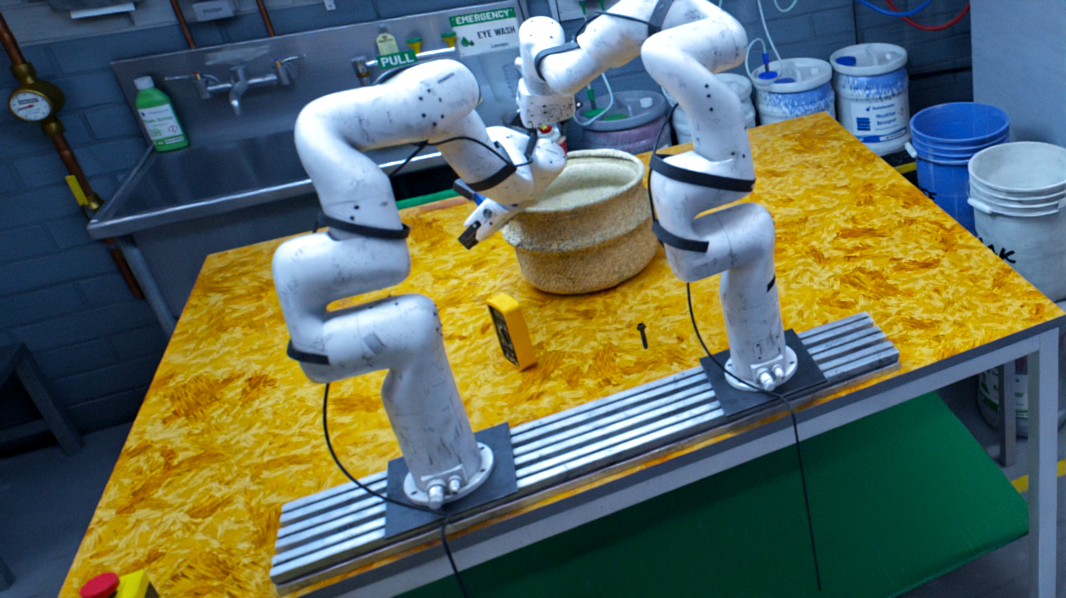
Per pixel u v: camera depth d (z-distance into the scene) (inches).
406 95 48.34
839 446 91.97
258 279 81.46
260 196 92.42
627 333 70.44
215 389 67.05
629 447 56.50
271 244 87.45
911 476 87.66
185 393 66.83
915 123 108.43
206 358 70.74
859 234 82.50
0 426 110.83
